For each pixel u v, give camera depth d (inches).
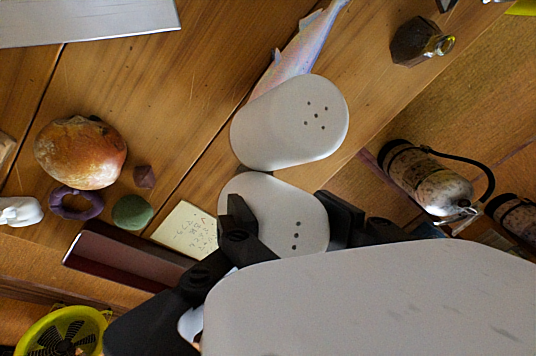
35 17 10.32
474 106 45.94
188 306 2.67
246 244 3.45
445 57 13.41
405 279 2.27
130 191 15.38
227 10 11.19
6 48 11.04
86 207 15.60
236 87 12.95
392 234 4.00
